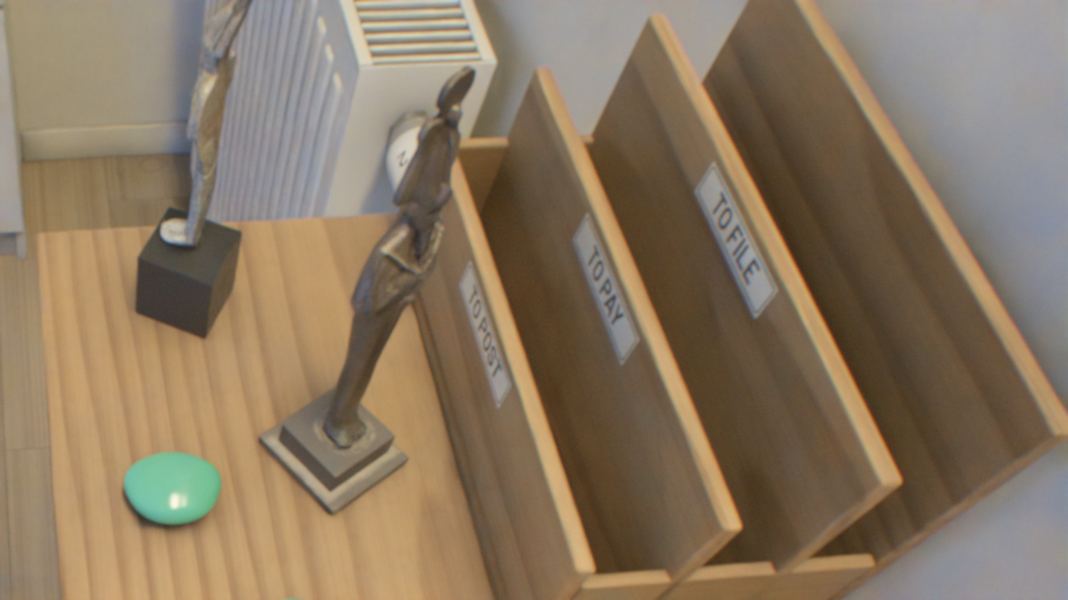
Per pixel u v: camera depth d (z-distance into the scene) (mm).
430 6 735
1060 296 346
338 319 530
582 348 449
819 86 408
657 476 399
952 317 355
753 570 398
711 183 417
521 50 728
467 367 469
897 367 382
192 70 1619
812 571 399
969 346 349
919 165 401
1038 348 356
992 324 340
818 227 416
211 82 407
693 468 375
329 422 468
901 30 403
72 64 1592
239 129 1125
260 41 993
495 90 775
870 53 420
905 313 376
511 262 511
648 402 401
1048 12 340
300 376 514
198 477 465
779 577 401
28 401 1516
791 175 429
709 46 523
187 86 1644
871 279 391
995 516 379
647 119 458
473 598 459
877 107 386
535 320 491
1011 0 353
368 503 481
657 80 448
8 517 1428
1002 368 337
